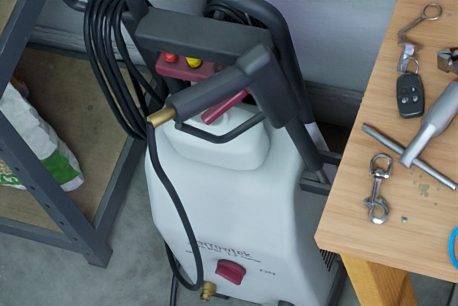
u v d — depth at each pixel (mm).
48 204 2423
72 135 2712
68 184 2639
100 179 2651
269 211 2143
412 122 1695
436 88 1709
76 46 2798
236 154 2068
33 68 2807
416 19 1755
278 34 1929
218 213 2196
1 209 2673
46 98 2766
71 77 2775
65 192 2447
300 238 2207
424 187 1652
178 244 2328
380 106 1716
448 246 1612
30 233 2648
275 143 2139
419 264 1612
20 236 2695
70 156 2606
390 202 1654
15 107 2383
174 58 2090
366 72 2481
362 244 1638
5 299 2696
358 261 1776
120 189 2667
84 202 2637
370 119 1711
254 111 2176
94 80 2758
